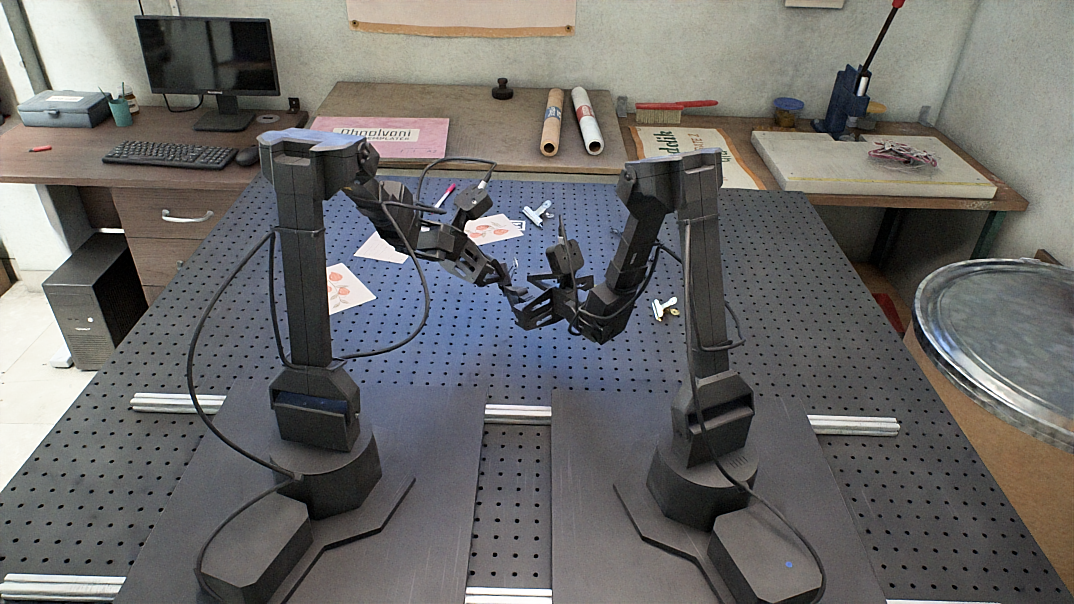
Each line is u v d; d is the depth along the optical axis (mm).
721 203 1687
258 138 727
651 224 893
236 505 883
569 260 1022
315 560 819
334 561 823
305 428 847
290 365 805
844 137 2288
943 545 904
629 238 904
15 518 886
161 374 1116
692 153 797
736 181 2052
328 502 851
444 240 1081
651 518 879
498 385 1124
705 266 800
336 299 1301
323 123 2047
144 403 1036
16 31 2284
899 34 2370
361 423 894
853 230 2784
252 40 2202
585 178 1933
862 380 1168
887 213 2686
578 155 1969
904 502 960
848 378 1170
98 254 2381
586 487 927
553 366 1169
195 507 878
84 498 915
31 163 2049
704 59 2410
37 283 2777
